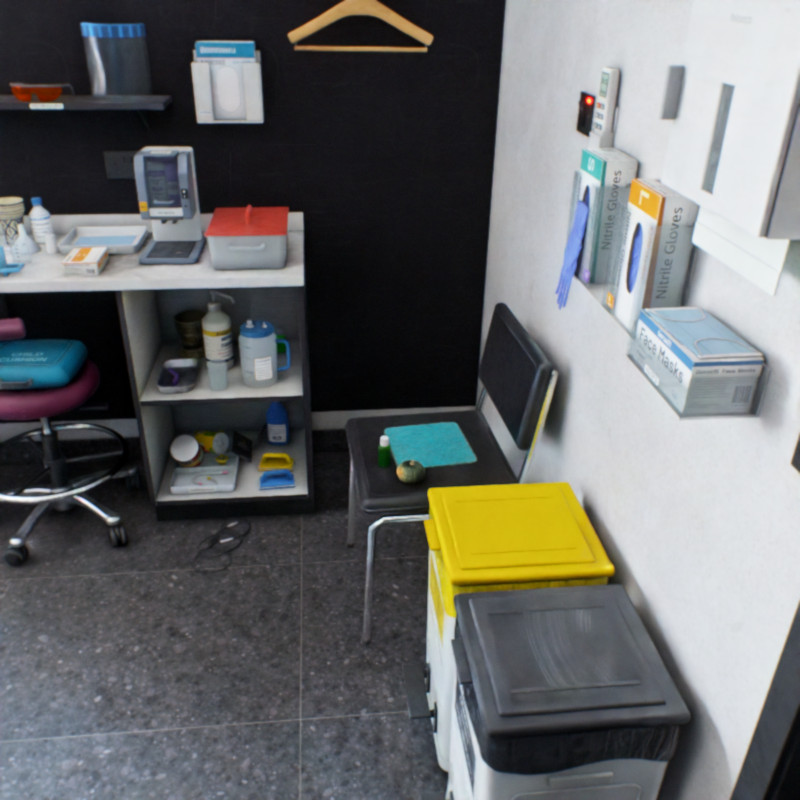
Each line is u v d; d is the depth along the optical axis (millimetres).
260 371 2440
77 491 2401
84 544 2549
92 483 2433
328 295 2767
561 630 1383
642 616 1508
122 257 2351
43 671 2081
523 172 2245
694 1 993
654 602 1450
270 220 2331
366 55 2404
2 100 2251
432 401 3019
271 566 2467
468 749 1397
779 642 1052
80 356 2411
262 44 2359
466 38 2410
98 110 2401
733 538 1161
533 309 2192
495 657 1326
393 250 2712
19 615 2262
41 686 2037
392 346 2889
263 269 2273
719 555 1204
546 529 1639
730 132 919
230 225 2277
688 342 1089
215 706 1989
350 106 2470
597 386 1708
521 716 1227
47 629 2215
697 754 1301
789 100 804
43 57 2316
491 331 2220
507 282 2479
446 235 2706
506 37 2382
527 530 1635
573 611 1426
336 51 2390
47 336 2733
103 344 2769
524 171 2234
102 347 2774
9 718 1948
